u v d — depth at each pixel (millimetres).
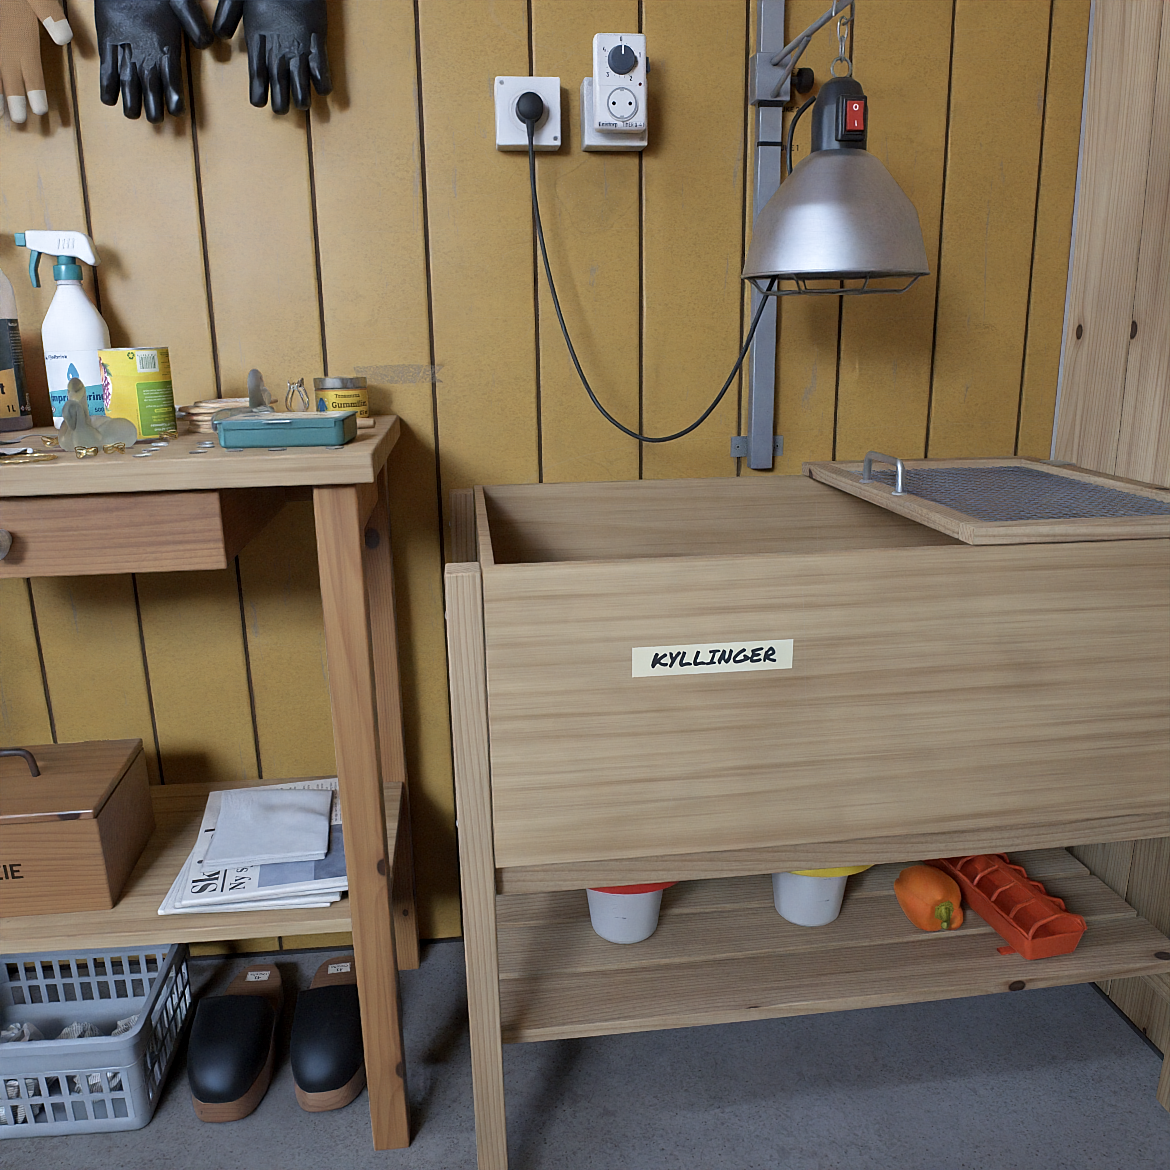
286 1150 1176
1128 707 1015
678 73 1294
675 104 1304
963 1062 1300
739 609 934
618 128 1224
